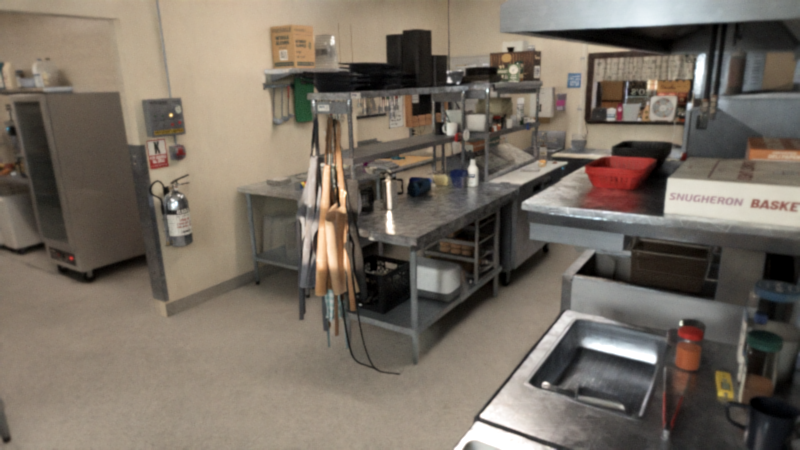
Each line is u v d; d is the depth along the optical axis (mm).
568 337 1815
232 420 2853
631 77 6119
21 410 3000
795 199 916
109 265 5417
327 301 3360
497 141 5173
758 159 1254
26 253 5903
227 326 3966
